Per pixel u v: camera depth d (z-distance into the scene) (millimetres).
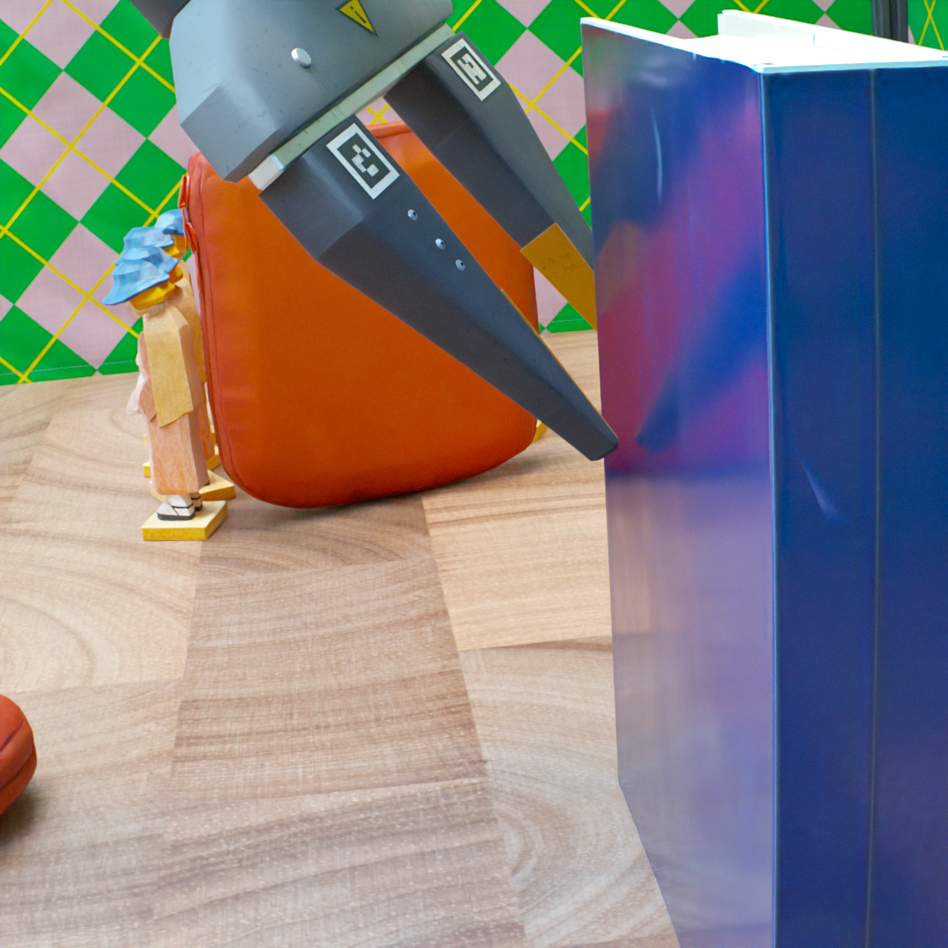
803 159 293
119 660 670
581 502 819
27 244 1100
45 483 905
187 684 644
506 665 644
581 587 714
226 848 523
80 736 605
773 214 295
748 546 334
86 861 518
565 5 1094
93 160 1089
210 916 485
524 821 529
